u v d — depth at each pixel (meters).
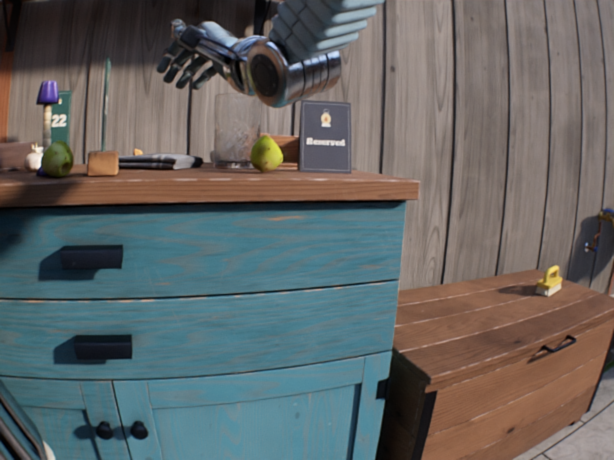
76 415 0.603
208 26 0.473
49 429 0.584
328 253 0.718
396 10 1.284
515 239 1.661
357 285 0.751
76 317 0.579
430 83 1.382
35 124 0.959
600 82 1.794
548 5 1.558
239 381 0.698
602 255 2.013
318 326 0.735
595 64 1.760
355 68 1.275
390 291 0.778
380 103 1.325
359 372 0.786
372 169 1.353
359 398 0.803
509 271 1.680
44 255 0.547
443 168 1.455
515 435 1.022
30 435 0.345
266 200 0.639
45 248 0.547
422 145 1.408
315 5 0.281
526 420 1.026
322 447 0.801
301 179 0.654
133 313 0.614
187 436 0.687
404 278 1.470
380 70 1.307
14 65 0.898
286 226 0.683
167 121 1.104
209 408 0.695
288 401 0.750
